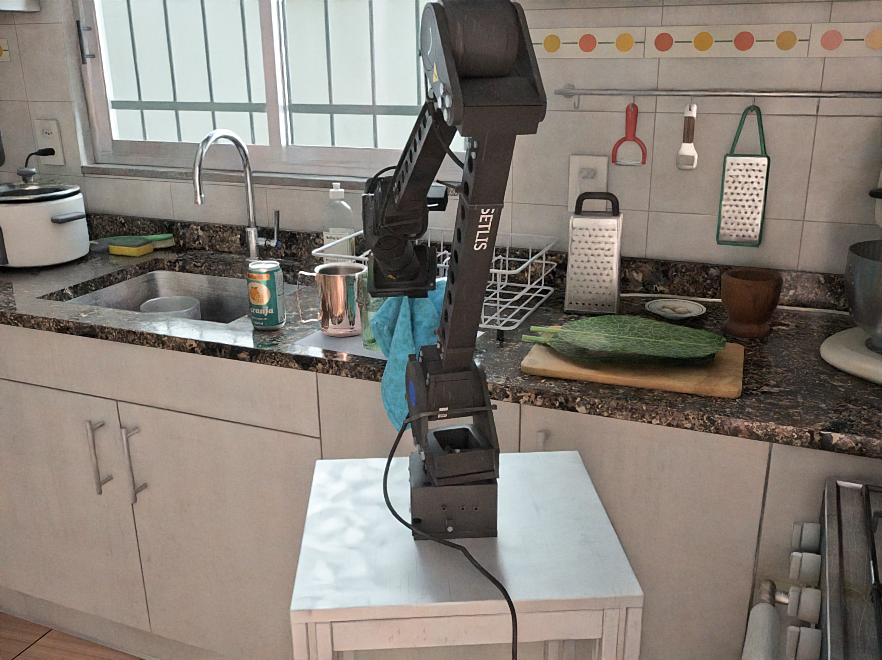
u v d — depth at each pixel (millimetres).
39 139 2339
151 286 2125
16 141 2388
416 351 1345
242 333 1563
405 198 1045
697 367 1335
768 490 1236
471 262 816
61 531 1915
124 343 1656
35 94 2308
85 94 2298
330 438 1527
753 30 1577
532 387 1301
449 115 706
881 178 1258
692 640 1363
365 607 835
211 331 1576
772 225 1670
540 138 1799
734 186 1626
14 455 1897
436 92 740
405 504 1020
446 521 941
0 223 1964
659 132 1700
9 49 2295
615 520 1351
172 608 1845
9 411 1857
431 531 945
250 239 2069
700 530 1298
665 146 1704
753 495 1248
